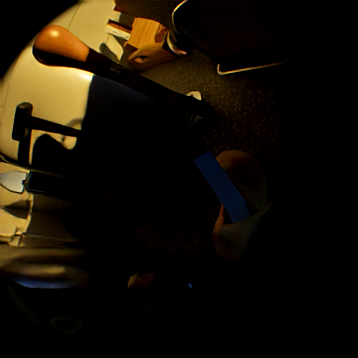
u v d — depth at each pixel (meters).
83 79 0.180
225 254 0.094
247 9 0.091
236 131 0.141
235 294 0.113
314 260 0.081
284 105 0.110
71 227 0.336
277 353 0.082
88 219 0.333
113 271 0.222
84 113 0.194
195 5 0.101
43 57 0.104
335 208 0.078
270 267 0.099
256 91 0.131
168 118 0.249
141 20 0.342
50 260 0.198
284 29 0.096
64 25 0.363
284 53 0.115
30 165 0.201
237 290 0.113
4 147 0.180
